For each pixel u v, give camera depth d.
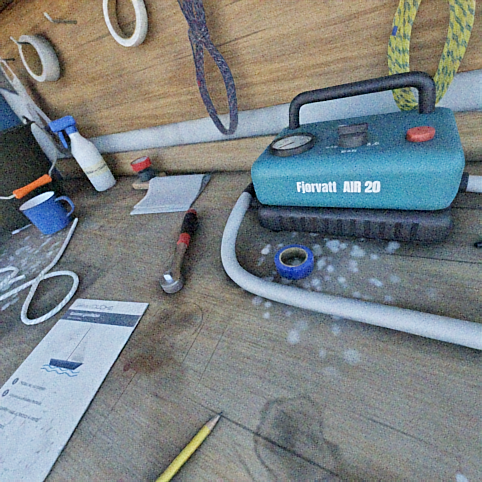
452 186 0.269
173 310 0.358
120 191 0.789
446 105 0.419
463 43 0.332
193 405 0.255
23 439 0.271
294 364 0.259
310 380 0.244
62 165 1.041
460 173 0.262
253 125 0.589
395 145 0.292
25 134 0.719
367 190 0.307
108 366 0.313
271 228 0.419
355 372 0.239
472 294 0.266
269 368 0.263
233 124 0.549
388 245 0.345
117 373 0.305
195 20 0.450
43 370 0.334
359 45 0.405
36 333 0.397
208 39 0.460
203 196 0.609
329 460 0.198
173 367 0.292
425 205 0.290
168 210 0.593
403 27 0.346
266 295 0.319
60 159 1.025
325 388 0.236
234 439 0.224
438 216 0.296
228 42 0.485
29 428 0.279
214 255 0.427
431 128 0.283
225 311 0.333
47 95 0.809
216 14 0.464
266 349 0.279
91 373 0.311
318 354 0.261
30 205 0.685
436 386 0.215
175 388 0.273
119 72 0.635
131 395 0.280
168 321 0.345
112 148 0.864
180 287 0.383
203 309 0.345
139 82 0.628
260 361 0.271
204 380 0.271
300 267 0.330
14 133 0.679
